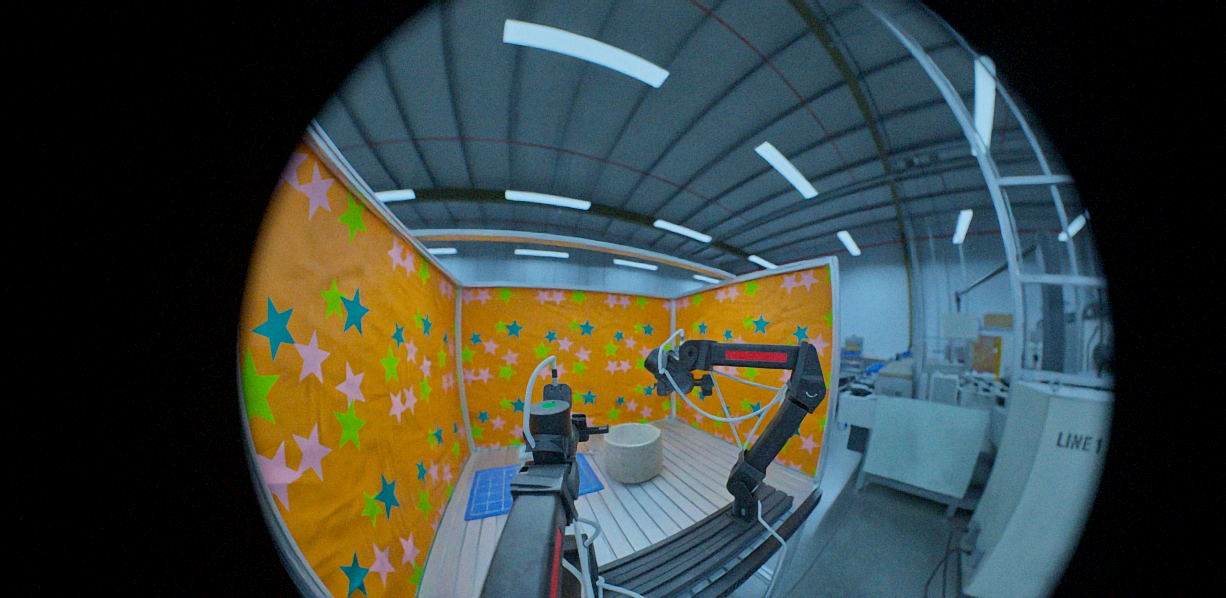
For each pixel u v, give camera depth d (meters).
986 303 4.056
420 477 0.321
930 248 5.762
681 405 1.318
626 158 5.307
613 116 3.630
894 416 1.247
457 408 0.665
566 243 0.535
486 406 0.793
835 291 0.577
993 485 0.425
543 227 8.917
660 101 3.281
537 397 0.931
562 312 0.969
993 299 3.753
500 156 4.010
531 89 2.290
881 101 1.907
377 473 0.180
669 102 3.317
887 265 7.695
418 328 0.391
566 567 0.191
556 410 0.272
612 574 0.314
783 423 0.412
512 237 0.444
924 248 6.001
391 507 0.189
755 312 0.857
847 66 1.312
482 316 0.758
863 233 8.174
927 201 4.308
